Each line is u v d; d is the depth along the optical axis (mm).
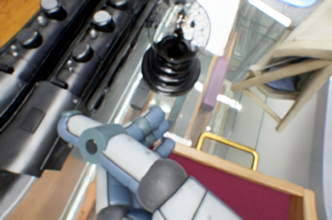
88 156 86
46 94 186
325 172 292
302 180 350
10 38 1359
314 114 386
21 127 172
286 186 237
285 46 192
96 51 220
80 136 87
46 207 1036
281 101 541
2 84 187
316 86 194
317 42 174
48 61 226
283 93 257
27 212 1024
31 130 172
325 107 335
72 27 245
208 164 248
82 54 205
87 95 220
